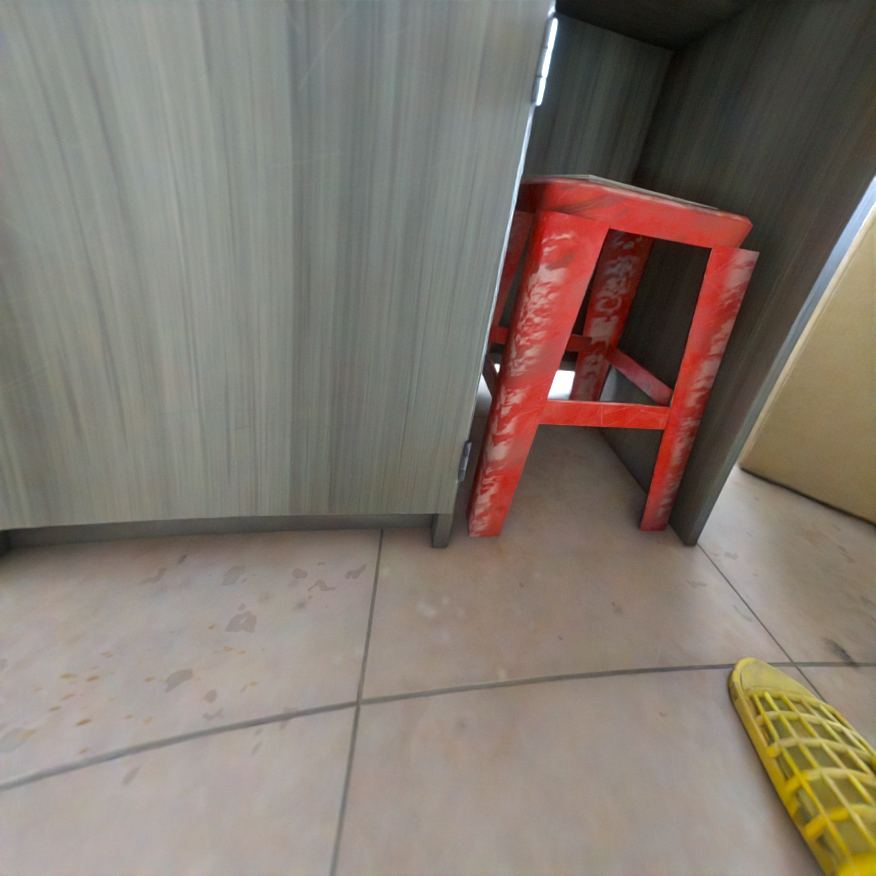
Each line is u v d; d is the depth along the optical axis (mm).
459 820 284
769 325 466
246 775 286
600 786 313
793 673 426
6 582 376
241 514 378
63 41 239
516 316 445
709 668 408
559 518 555
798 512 689
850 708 410
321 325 323
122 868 255
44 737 295
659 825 304
